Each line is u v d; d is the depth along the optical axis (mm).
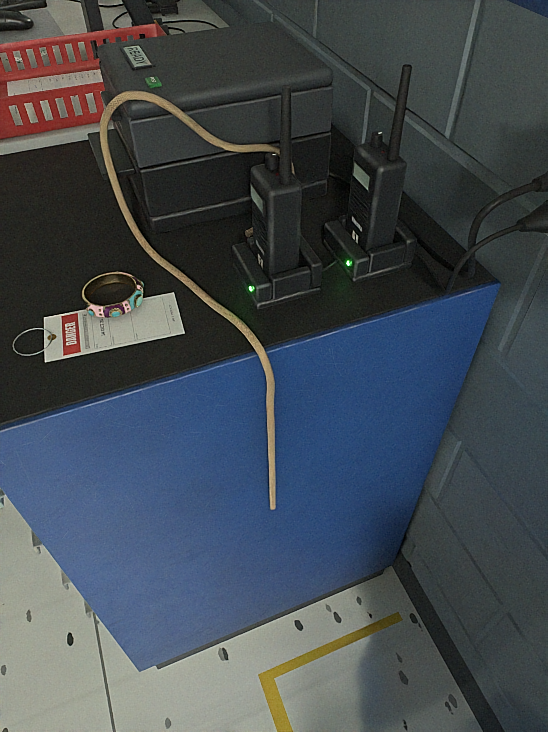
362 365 661
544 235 596
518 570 829
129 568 799
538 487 728
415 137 764
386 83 792
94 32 1056
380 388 714
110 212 752
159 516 729
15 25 1227
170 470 663
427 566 1152
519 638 882
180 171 659
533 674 873
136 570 811
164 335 589
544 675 844
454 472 927
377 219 602
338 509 935
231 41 706
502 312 697
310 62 655
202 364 563
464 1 609
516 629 883
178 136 628
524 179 600
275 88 632
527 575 811
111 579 802
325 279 652
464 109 657
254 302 612
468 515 924
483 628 997
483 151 647
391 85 782
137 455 618
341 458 809
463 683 1141
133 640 998
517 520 795
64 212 753
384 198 585
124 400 547
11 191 790
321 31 926
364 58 827
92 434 564
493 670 999
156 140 622
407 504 1041
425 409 801
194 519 770
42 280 655
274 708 1148
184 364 562
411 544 1192
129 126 610
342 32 865
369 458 844
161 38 715
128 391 544
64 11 1353
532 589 809
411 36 710
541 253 610
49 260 681
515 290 663
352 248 633
